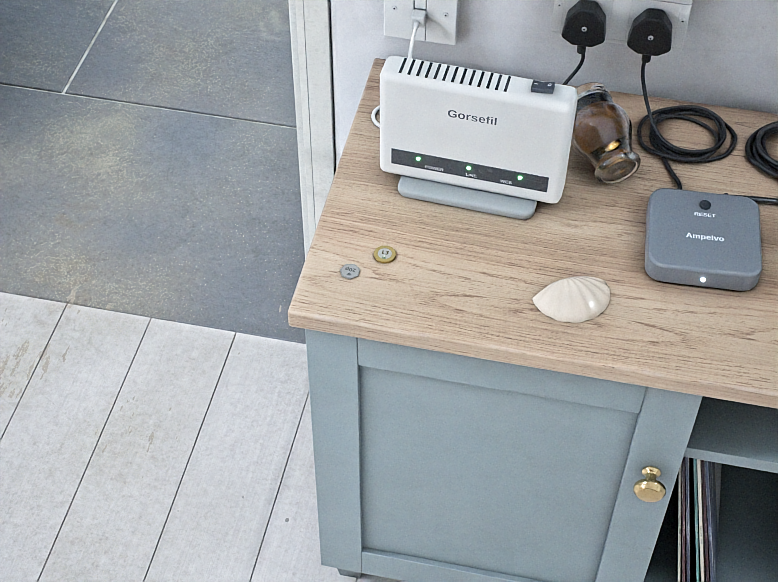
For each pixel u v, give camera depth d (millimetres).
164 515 1852
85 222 2230
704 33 1453
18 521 1844
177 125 2393
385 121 1349
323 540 1647
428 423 1419
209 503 1865
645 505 1436
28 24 2587
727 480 1768
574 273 1329
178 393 1993
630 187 1412
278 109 2424
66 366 2026
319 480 1541
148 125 2393
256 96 2448
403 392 1386
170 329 2076
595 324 1285
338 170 1427
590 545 1537
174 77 2483
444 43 1515
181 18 2602
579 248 1352
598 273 1329
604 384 1291
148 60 2516
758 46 1451
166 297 2120
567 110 1277
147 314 2096
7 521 1844
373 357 1338
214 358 2038
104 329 2075
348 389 1389
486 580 1636
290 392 1995
